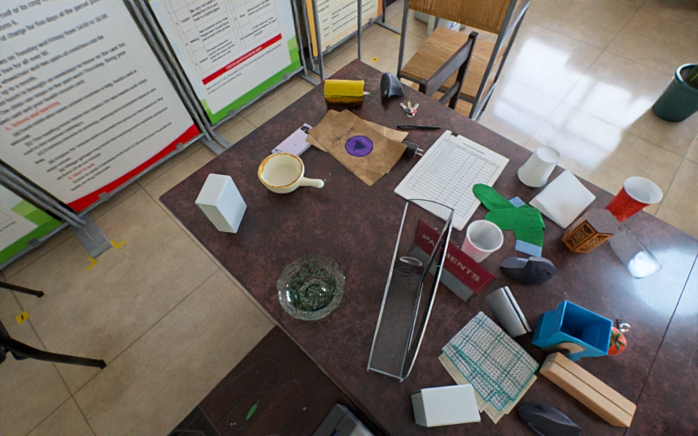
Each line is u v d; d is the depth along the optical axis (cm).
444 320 73.3
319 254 82.2
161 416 139.2
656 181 195.7
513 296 75.8
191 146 217.8
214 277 170.5
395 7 300.3
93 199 182.3
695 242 81.7
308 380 77.6
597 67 250.8
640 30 274.1
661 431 62.1
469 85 171.5
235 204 83.2
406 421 63.7
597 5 295.0
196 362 149.7
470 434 62.5
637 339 70.5
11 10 119.1
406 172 94.8
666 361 68.2
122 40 149.7
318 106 109.8
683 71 208.9
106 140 169.4
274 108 234.9
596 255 80.5
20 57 128.0
